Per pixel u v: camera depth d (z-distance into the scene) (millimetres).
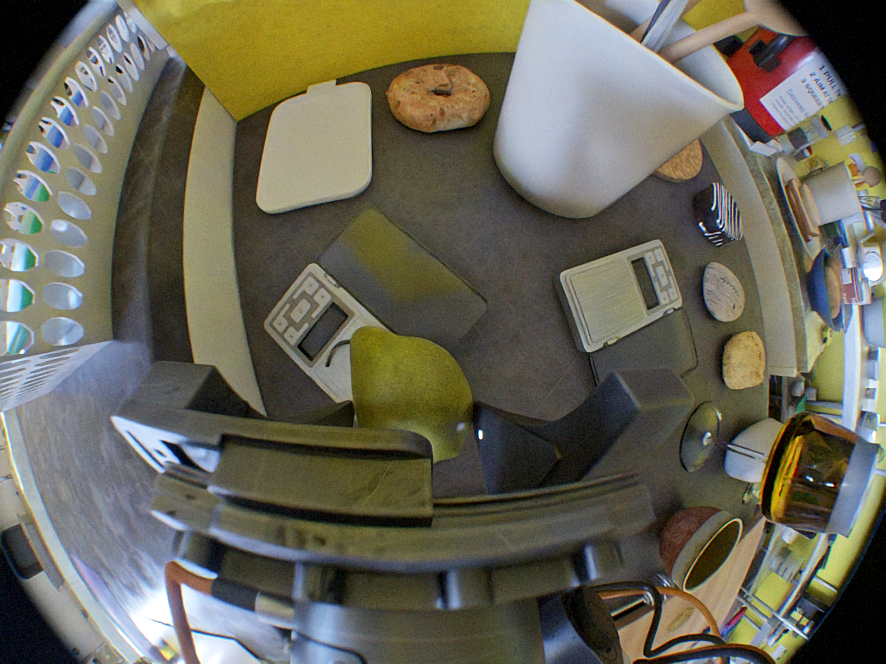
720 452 203
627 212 208
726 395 204
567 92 95
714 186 179
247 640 101
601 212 202
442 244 207
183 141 133
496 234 207
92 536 101
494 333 206
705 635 56
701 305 206
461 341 206
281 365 205
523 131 145
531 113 127
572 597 115
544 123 125
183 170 139
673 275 191
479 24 175
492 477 118
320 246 207
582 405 58
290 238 207
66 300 103
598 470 54
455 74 185
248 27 110
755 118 130
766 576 549
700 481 202
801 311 212
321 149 207
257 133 210
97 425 104
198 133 153
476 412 148
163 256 123
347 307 190
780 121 98
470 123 199
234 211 208
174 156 126
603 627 79
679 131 79
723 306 187
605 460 51
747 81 101
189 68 115
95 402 105
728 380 191
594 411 53
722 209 178
